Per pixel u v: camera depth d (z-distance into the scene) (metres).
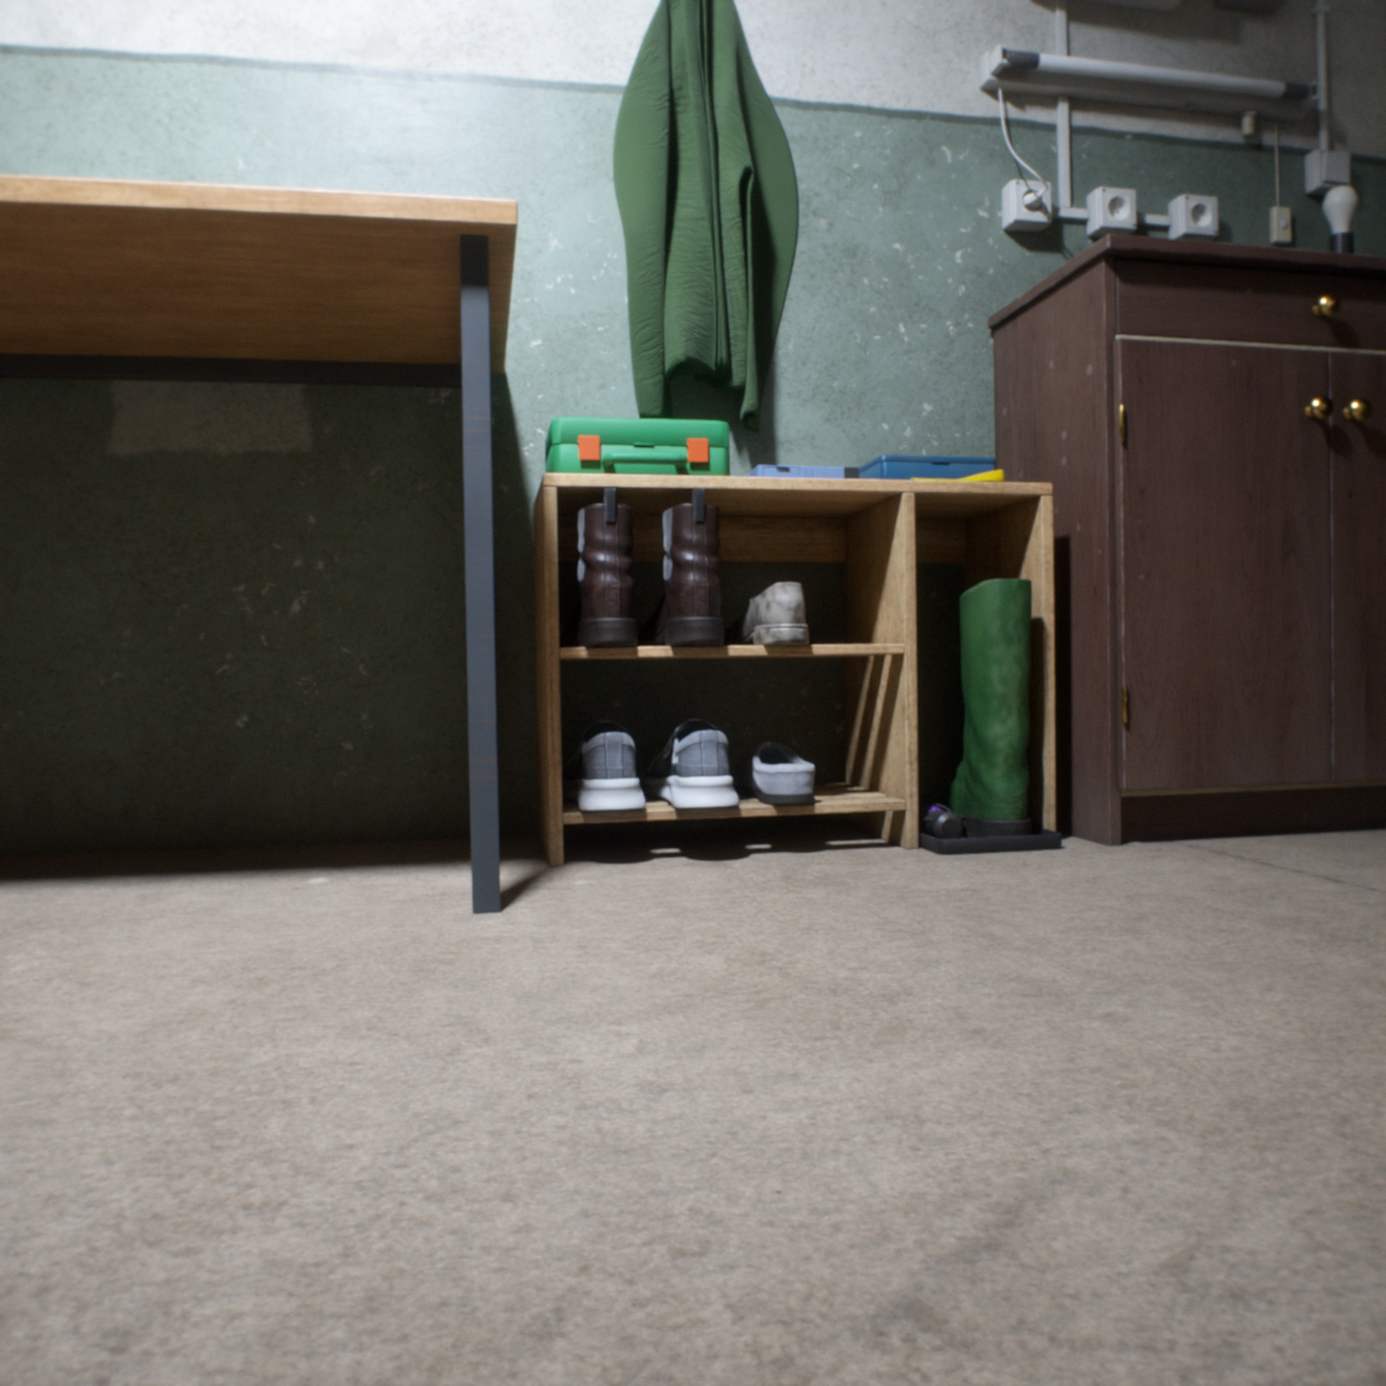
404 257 1.251
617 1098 0.673
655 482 1.515
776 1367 0.406
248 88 1.685
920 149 1.891
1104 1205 0.525
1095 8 1.947
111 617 1.666
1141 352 1.560
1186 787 1.588
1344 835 1.645
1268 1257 0.473
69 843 1.661
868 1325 0.432
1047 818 1.634
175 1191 0.553
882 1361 0.408
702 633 1.487
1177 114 1.981
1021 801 1.581
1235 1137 0.597
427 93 1.736
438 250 1.232
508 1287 0.463
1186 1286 0.453
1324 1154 0.573
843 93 1.863
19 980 0.951
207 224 1.144
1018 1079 0.692
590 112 1.784
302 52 1.699
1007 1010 0.833
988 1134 0.610
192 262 1.248
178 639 1.684
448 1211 0.531
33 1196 0.546
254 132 1.688
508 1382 0.399
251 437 1.698
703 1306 0.447
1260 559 1.603
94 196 1.090
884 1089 0.680
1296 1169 0.556
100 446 1.657
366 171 1.721
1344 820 1.696
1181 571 1.579
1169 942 1.028
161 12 1.659
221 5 1.675
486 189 1.756
